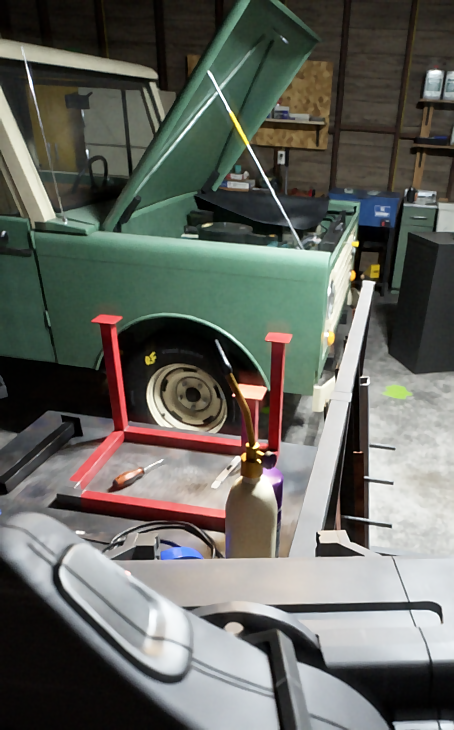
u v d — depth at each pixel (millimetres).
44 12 5552
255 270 2281
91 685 92
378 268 5917
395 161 5678
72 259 2398
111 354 1220
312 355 2436
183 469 1247
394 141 5659
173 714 92
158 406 2841
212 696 101
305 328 2376
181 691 97
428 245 3724
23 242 2397
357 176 5891
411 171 5776
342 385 688
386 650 170
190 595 199
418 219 5433
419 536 2532
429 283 3780
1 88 2174
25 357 2712
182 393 2844
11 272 2483
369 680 165
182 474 1230
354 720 119
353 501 946
